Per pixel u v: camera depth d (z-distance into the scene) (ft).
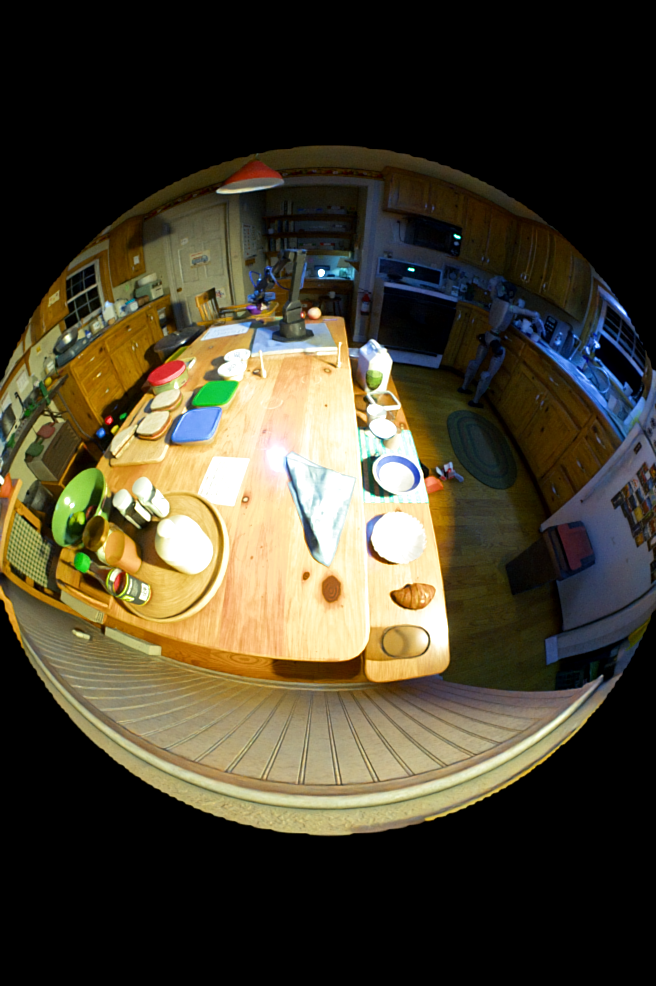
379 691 2.461
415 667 1.914
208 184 2.212
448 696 1.739
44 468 3.079
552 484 4.211
